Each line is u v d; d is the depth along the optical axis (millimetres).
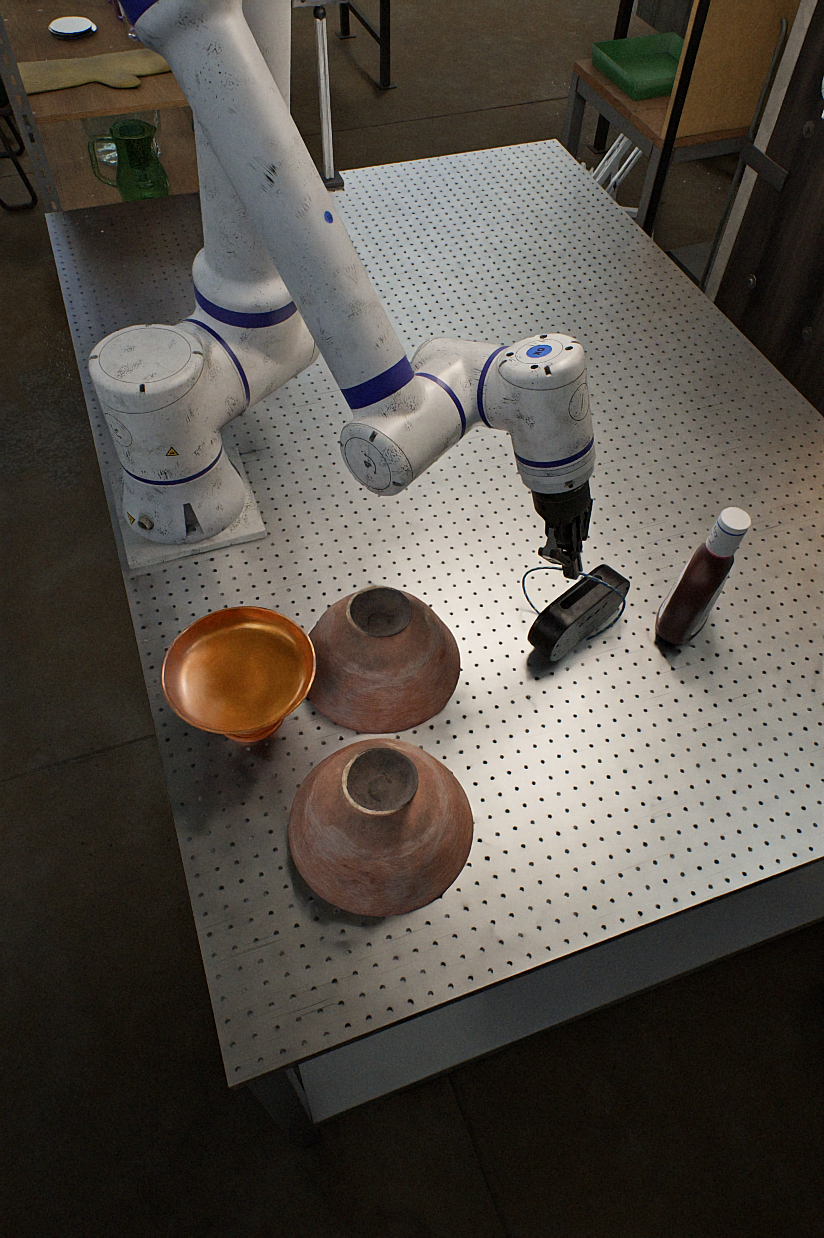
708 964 1587
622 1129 1609
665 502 1482
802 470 1539
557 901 1060
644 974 1548
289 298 1237
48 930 1795
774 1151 1596
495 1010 1505
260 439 1549
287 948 1018
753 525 1454
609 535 1432
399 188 2102
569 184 2137
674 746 1195
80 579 2357
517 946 1026
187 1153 1568
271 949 1017
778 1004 1749
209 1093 1625
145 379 1171
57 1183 1537
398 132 3995
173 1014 1705
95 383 1182
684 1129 1612
